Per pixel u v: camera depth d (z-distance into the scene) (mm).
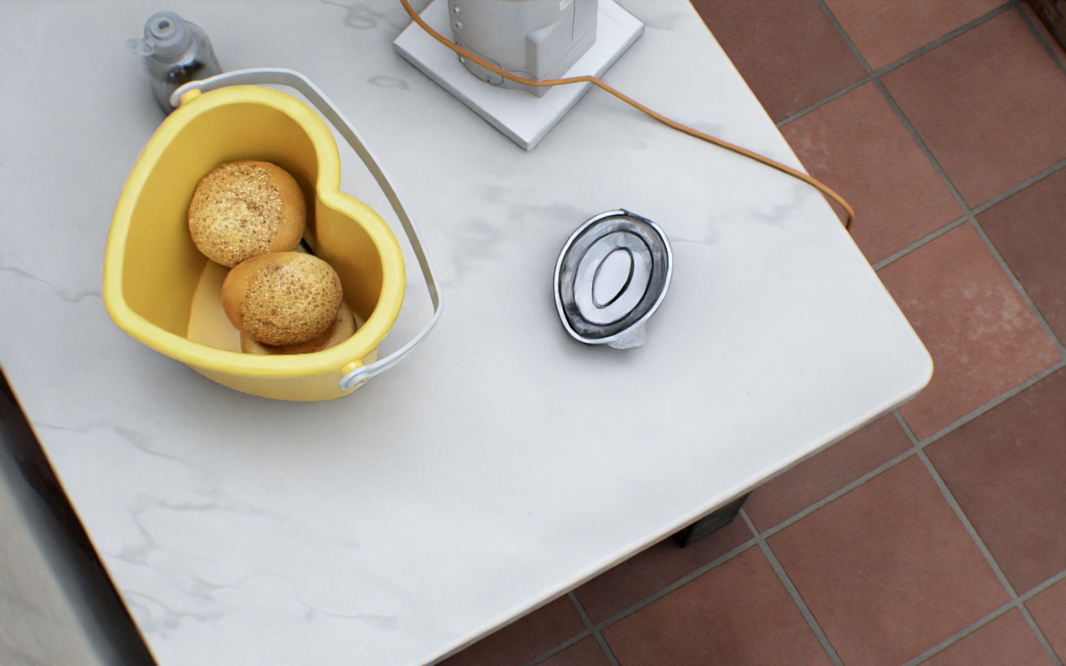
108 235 1144
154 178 1165
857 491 2030
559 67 1308
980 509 2024
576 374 1282
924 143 2146
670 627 1988
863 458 2041
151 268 1199
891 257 2107
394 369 1283
